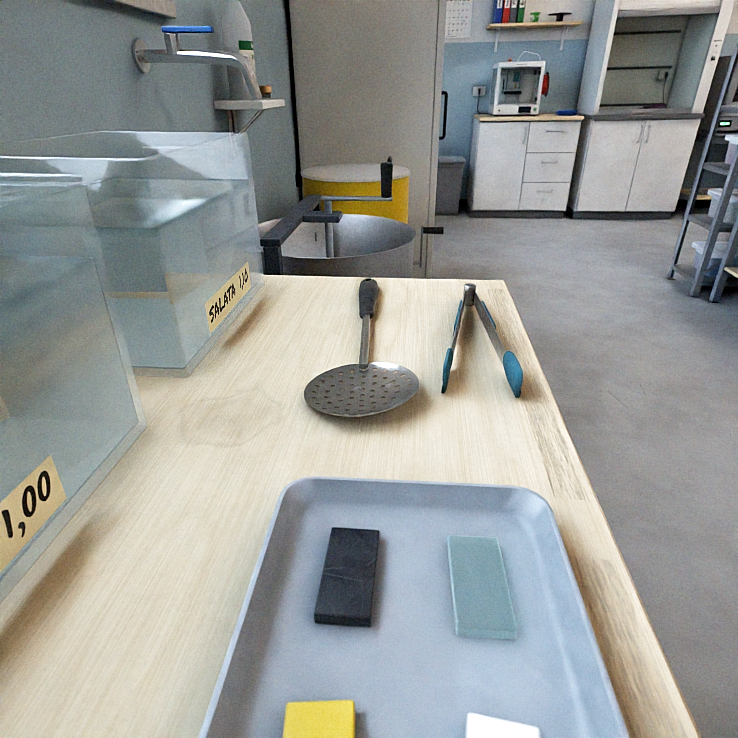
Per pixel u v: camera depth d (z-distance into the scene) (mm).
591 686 230
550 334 2700
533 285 3367
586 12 4712
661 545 1461
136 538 325
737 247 2905
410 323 617
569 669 245
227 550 316
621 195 4827
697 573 1379
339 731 217
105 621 275
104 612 280
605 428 1956
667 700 239
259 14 1677
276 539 302
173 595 288
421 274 2403
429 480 370
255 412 449
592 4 4682
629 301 3100
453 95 5111
